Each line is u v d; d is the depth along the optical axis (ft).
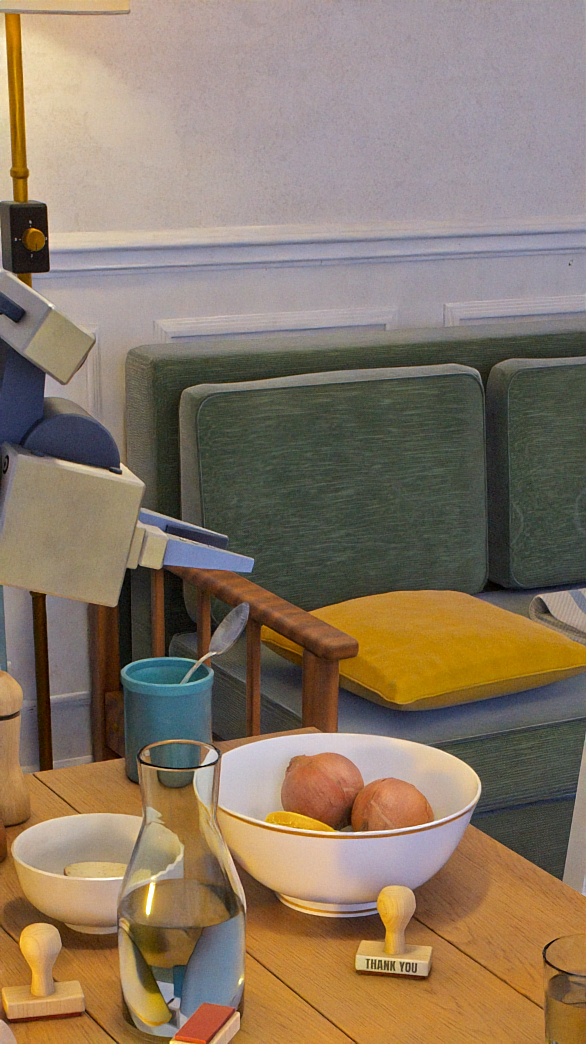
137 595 11.928
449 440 11.876
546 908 6.048
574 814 7.607
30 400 3.078
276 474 11.347
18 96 10.274
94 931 5.783
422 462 11.820
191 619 11.867
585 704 10.850
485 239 12.715
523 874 6.262
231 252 11.907
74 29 10.992
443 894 6.111
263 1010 5.414
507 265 12.902
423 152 12.307
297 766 6.118
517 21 12.283
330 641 9.753
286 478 11.382
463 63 12.212
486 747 10.463
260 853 5.738
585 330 12.503
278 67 11.646
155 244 11.608
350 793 6.091
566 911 6.034
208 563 3.241
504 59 12.337
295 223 12.069
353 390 11.500
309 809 6.079
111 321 11.734
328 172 12.049
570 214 12.989
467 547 12.137
